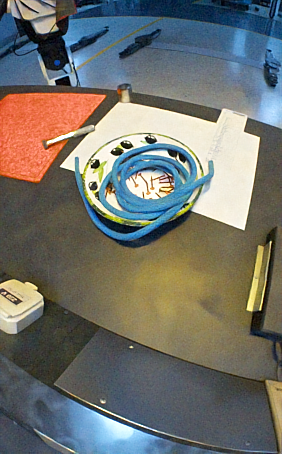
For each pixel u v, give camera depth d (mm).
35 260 365
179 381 235
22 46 4379
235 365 269
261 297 291
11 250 376
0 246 380
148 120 549
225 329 298
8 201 435
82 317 314
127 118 557
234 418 184
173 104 589
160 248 370
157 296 329
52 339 250
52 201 428
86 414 168
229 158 470
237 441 152
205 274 343
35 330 254
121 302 326
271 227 380
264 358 269
